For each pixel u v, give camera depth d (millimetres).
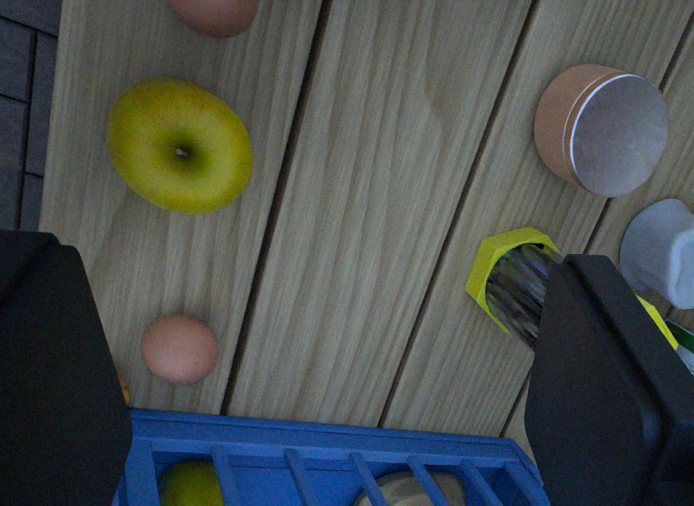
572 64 458
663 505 65
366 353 512
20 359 62
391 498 544
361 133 422
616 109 427
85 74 346
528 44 438
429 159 451
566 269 88
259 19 366
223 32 329
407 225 470
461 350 550
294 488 537
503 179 483
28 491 63
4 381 59
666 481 67
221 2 311
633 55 475
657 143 455
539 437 100
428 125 438
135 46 349
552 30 440
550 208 514
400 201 458
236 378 479
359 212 449
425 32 406
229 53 369
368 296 486
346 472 550
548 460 96
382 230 463
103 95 354
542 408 97
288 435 493
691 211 578
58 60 339
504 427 630
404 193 456
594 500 78
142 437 429
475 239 499
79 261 77
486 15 417
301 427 510
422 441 560
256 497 526
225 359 465
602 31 455
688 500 66
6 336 60
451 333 537
